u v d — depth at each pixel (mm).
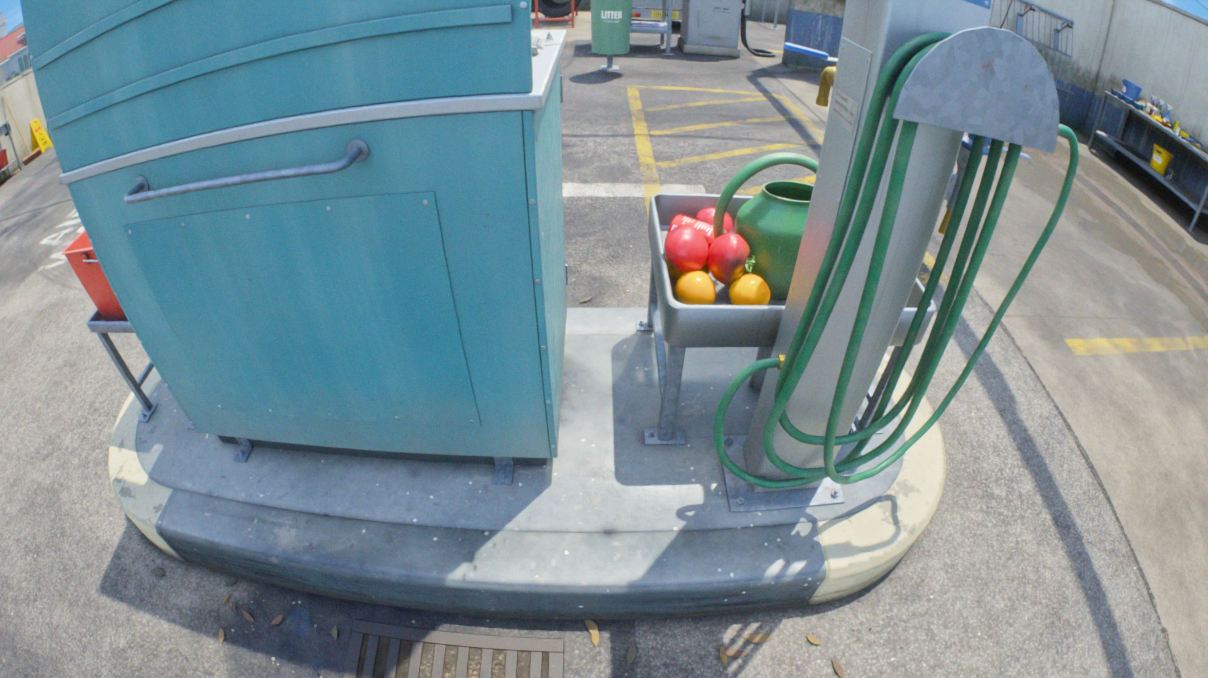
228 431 1030
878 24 503
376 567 920
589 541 997
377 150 641
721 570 948
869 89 551
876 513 1030
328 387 926
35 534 883
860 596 1024
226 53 519
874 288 596
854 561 947
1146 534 993
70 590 804
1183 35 2780
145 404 1131
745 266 1076
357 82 578
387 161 653
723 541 997
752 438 1085
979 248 574
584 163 2699
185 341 846
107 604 820
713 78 4225
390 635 939
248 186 656
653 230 1163
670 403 1106
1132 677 684
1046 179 3199
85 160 577
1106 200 3103
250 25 506
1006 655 847
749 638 965
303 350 864
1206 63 2571
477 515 1030
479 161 662
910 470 1112
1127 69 3869
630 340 1445
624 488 1094
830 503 1051
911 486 1077
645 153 2821
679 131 3102
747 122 3313
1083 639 818
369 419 985
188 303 786
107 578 874
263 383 920
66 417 1254
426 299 800
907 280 726
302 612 950
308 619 939
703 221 1205
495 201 700
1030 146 448
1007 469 1258
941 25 483
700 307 929
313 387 926
